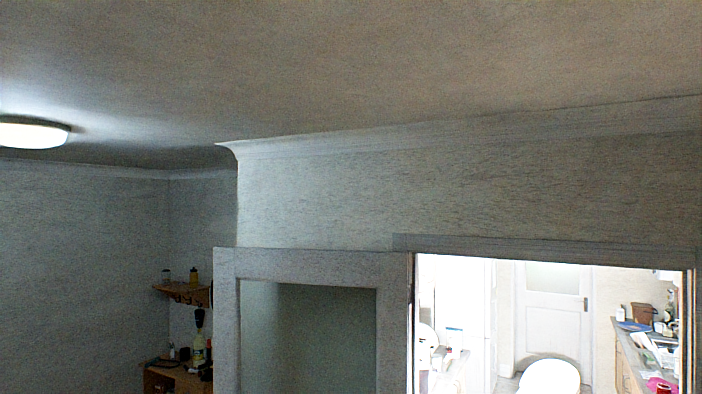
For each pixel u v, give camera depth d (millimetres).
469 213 1391
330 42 694
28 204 2742
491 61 787
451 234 1422
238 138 1766
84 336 3064
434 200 1453
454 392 2964
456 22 615
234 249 1647
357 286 1517
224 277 1659
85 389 3070
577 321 4634
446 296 4369
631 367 2967
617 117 1159
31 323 2757
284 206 1797
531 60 781
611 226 1185
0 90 995
